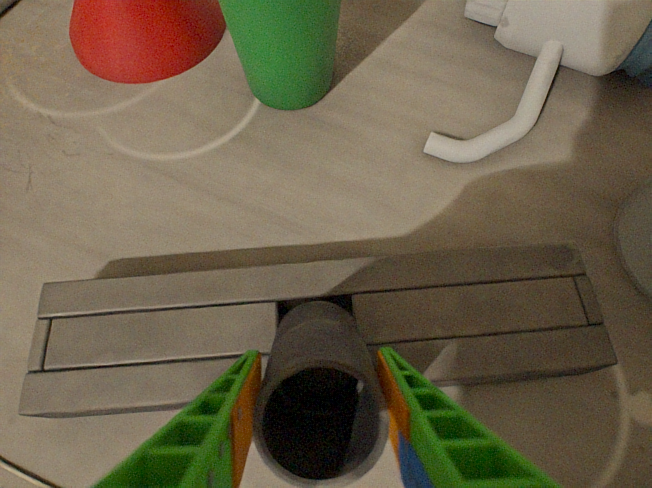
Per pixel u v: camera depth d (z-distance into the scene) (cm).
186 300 20.5
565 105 28.8
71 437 20.6
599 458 19.9
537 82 26.2
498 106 28.9
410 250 24.5
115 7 27.6
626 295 23.2
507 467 8.3
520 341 19.4
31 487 19.7
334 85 29.9
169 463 8.6
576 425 20.5
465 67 30.4
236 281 20.9
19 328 23.0
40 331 20.0
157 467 8.6
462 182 26.4
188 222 25.5
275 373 13.2
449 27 32.1
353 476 13.2
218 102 29.4
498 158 27.1
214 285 20.8
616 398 21.0
